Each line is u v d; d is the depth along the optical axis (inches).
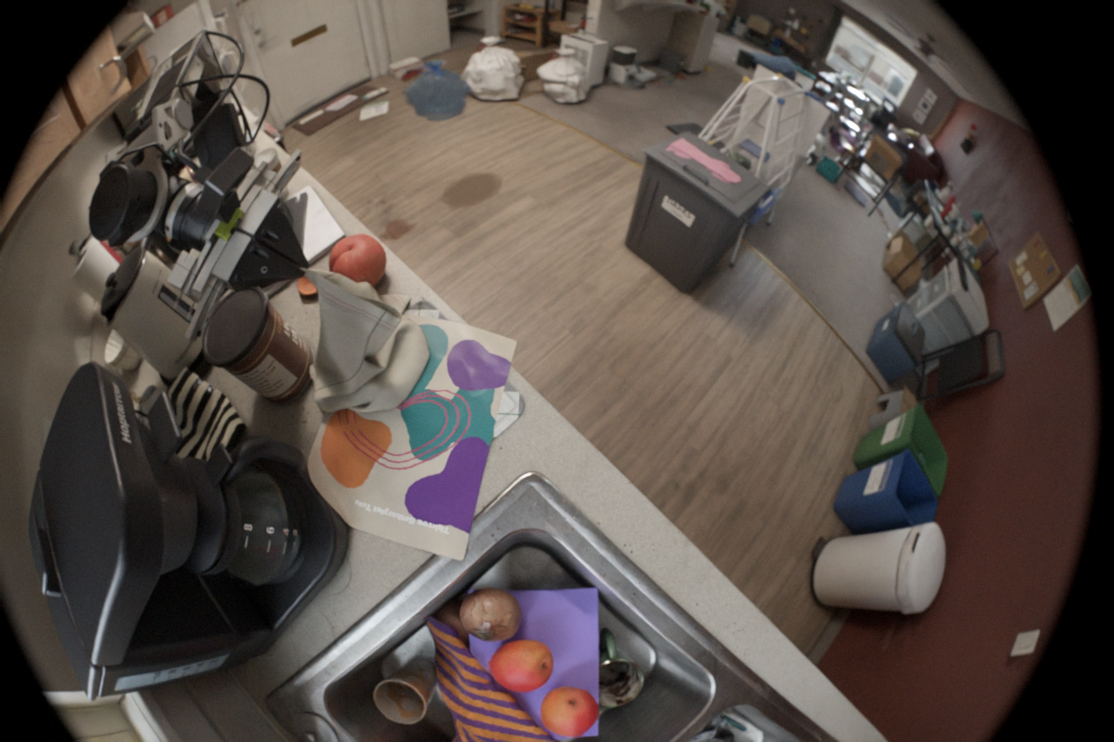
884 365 59.30
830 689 12.80
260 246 9.94
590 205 70.04
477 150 75.72
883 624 32.40
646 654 20.37
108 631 2.88
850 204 83.09
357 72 87.26
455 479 16.74
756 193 44.69
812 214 77.03
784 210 75.71
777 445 55.28
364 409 17.04
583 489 16.90
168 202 7.16
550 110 83.63
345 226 21.66
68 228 10.59
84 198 13.35
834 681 32.75
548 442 17.54
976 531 23.01
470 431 17.45
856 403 58.60
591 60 78.27
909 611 25.30
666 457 54.21
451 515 16.28
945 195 49.40
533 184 71.63
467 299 61.54
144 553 4.15
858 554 38.61
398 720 16.19
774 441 55.49
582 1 75.23
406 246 65.20
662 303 62.81
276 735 10.99
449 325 19.17
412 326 18.25
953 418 42.12
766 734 16.84
